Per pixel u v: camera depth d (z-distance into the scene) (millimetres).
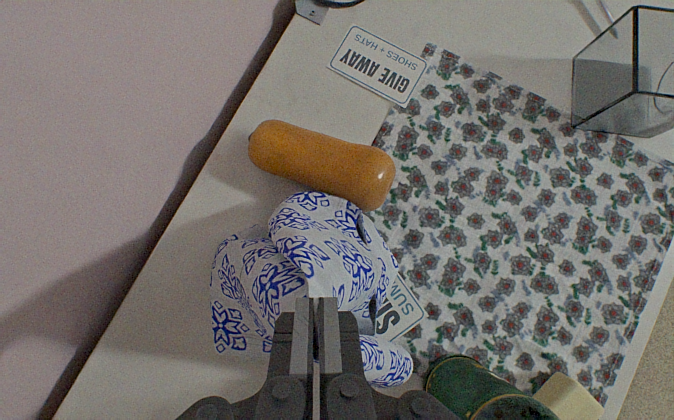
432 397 97
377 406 100
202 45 293
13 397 290
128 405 320
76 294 300
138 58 238
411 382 326
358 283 214
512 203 347
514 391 226
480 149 353
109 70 222
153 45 245
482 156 352
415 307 332
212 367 325
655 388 1113
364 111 358
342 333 125
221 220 342
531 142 355
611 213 347
